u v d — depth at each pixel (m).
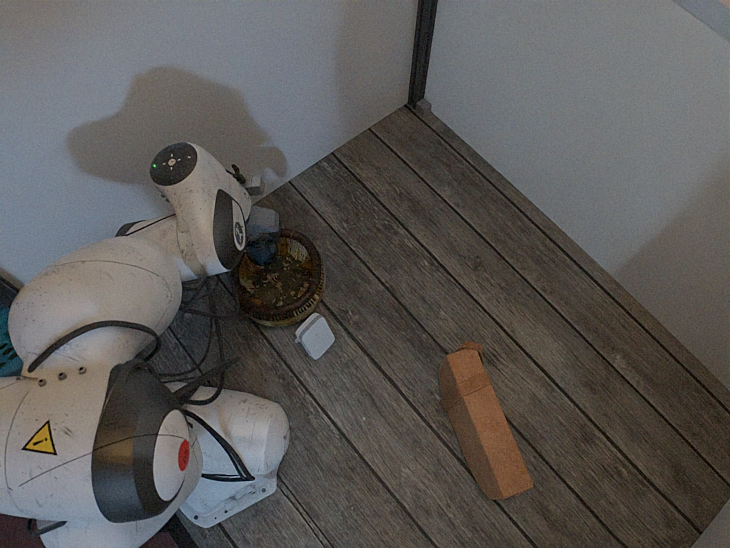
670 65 0.779
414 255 1.212
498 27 1.015
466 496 1.009
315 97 1.119
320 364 1.107
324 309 1.156
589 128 0.991
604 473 1.029
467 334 1.140
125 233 0.725
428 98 1.354
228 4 0.802
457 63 1.179
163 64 0.803
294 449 1.037
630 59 0.829
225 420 0.679
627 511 1.000
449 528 0.985
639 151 0.928
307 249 1.107
